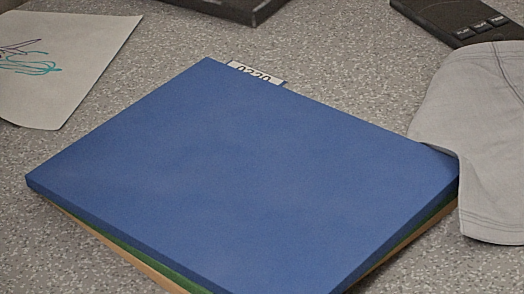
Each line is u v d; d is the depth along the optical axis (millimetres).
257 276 779
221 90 971
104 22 1152
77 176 880
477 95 996
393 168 872
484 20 1099
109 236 848
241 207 841
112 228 832
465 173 857
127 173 881
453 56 1038
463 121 968
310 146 899
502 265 831
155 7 1173
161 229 824
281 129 920
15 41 1131
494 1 1154
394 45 1089
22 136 992
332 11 1148
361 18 1134
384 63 1063
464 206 845
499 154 937
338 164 879
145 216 837
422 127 946
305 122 927
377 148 894
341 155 888
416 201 838
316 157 887
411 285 818
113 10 1173
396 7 1136
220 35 1118
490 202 865
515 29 1083
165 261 805
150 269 825
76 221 889
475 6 1122
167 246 808
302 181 863
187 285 798
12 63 1066
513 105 994
